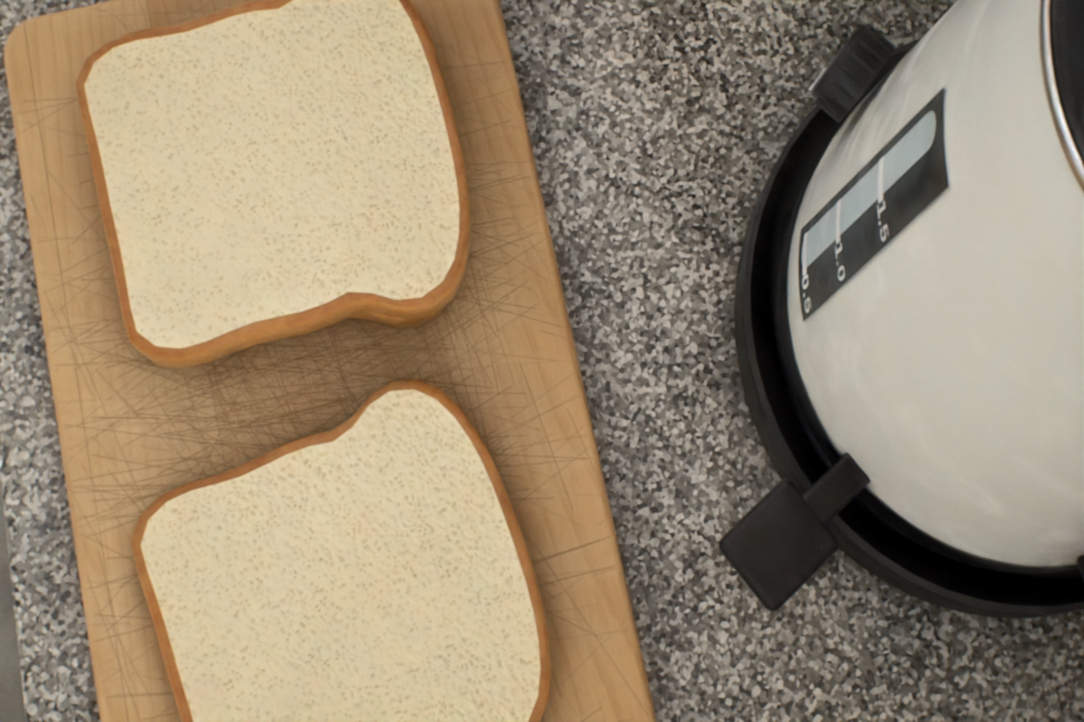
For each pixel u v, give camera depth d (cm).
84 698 47.7
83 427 47.9
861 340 41.7
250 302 46.2
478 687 45.2
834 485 45.6
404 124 47.5
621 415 50.0
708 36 52.9
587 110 52.2
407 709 45.1
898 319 39.2
